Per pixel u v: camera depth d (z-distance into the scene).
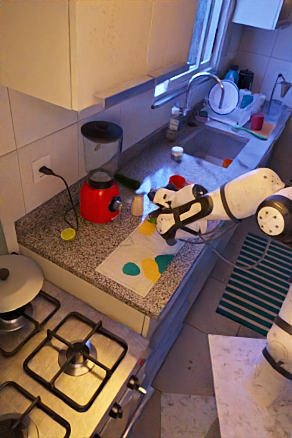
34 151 1.110
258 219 0.762
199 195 1.066
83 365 0.893
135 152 1.752
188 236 1.087
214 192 0.925
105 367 0.854
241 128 2.188
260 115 2.236
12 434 0.728
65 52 0.674
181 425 1.573
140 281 1.106
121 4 0.725
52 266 1.178
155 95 1.785
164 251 1.232
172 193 1.190
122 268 1.141
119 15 0.733
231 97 2.284
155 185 1.582
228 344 1.179
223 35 2.334
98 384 0.859
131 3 0.754
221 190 0.903
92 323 0.979
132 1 0.754
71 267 1.119
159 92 1.833
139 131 1.740
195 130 2.164
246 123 2.366
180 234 1.061
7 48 0.745
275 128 2.358
